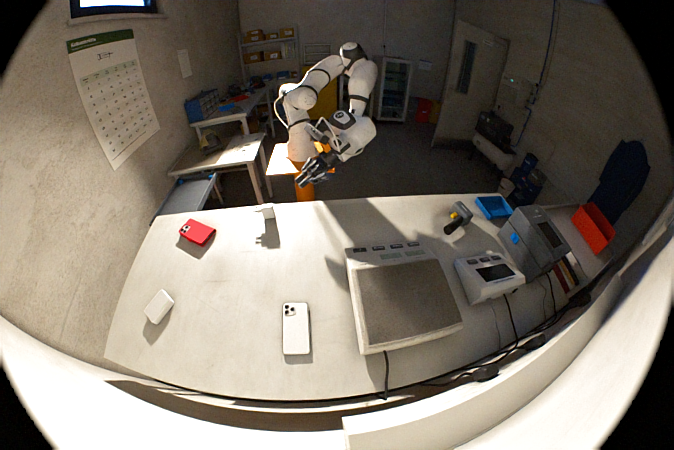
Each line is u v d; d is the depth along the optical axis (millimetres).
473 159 2855
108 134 683
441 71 3274
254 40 2485
